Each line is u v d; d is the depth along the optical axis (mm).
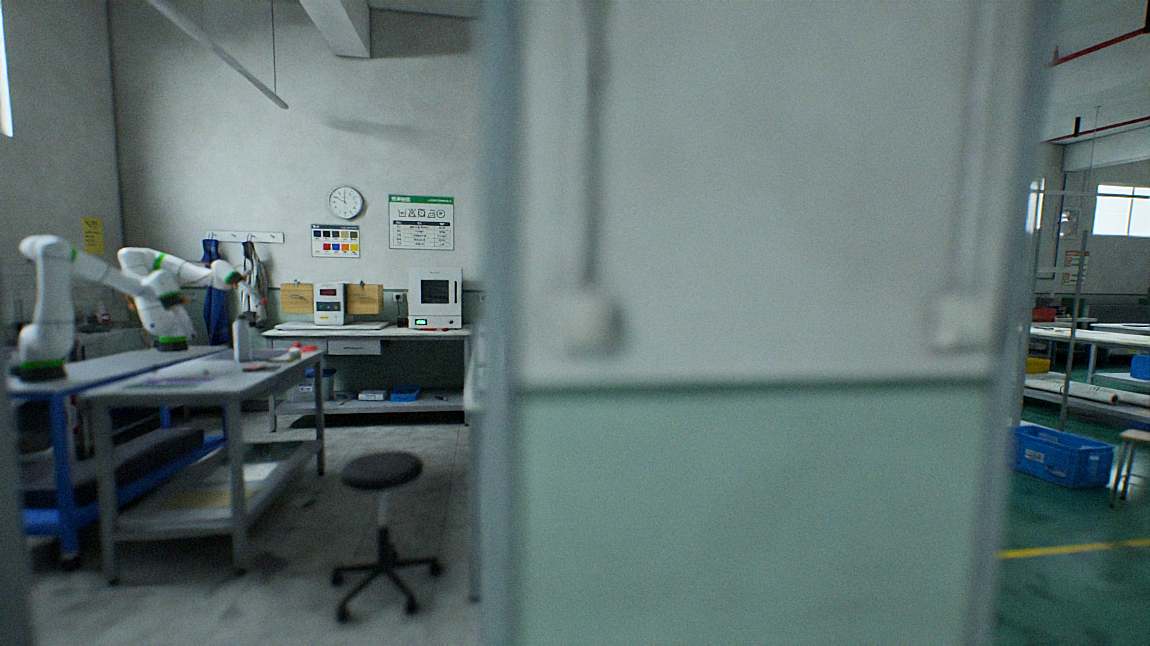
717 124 788
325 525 2653
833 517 896
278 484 2575
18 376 2249
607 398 804
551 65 737
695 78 774
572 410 796
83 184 3984
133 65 4306
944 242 877
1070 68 5311
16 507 1183
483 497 779
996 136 872
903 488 915
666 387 818
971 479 938
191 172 4461
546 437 793
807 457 875
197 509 2292
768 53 789
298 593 2092
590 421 803
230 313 4630
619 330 795
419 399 4533
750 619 889
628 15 748
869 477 900
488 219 738
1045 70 867
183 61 4364
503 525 789
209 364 2670
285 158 4574
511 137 731
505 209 740
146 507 2303
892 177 847
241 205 4554
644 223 784
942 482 928
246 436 4038
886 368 883
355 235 4734
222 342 4616
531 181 749
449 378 5022
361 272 4782
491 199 736
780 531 881
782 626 902
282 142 4557
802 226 829
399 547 2454
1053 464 3393
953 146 860
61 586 2110
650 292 797
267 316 4685
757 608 889
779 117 803
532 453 792
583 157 740
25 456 2769
